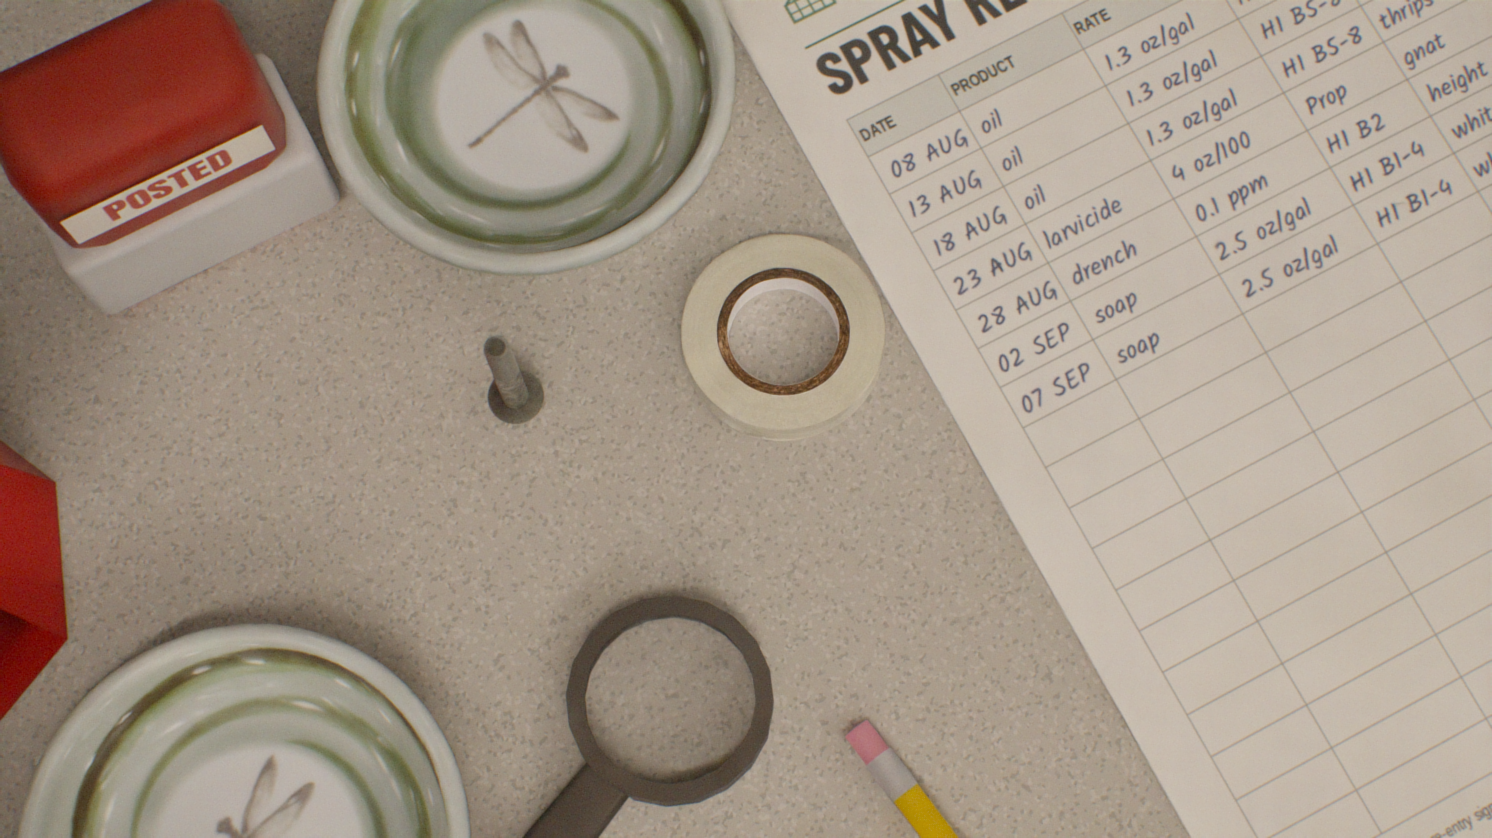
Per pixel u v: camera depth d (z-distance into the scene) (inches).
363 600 21.29
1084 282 21.97
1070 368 21.77
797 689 21.12
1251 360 21.80
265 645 20.30
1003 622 21.27
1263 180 22.22
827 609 21.29
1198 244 22.07
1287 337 21.86
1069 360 21.79
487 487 21.54
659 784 20.52
